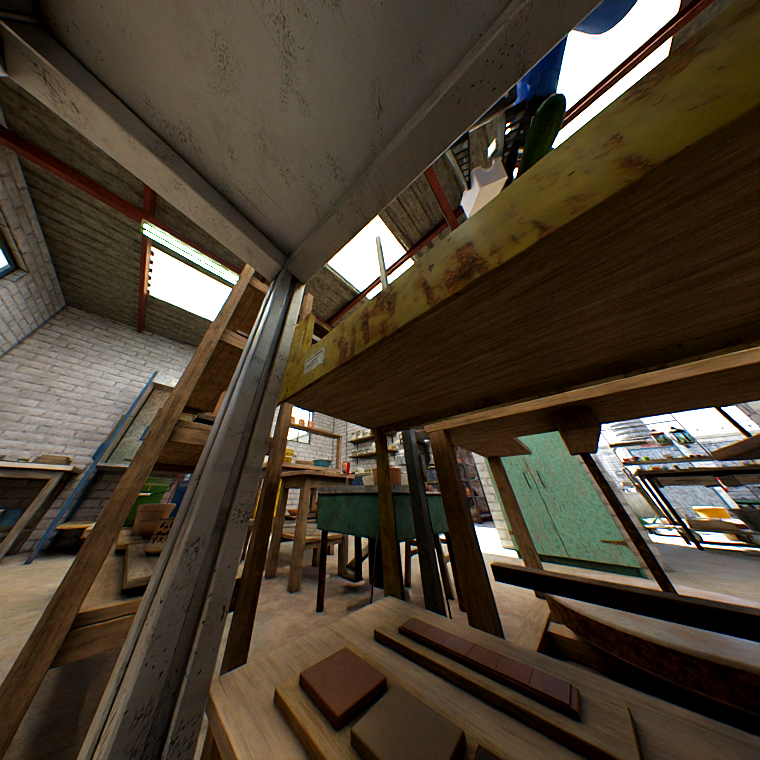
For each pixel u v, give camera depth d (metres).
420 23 0.159
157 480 1.401
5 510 1.900
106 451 2.299
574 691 0.302
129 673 0.095
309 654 0.403
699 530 2.360
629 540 1.767
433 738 0.239
